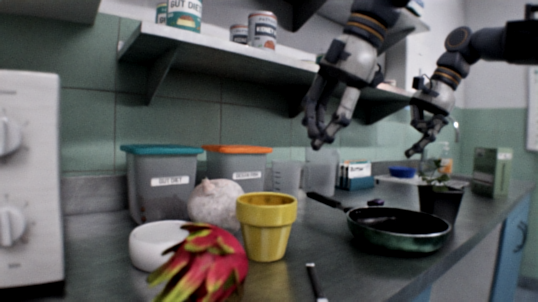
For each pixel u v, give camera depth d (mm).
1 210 257
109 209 673
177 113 791
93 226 558
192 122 821
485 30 492
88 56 639
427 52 1487
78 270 373
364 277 403
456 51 538
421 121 566
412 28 1183
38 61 573
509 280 1222
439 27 1894
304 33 1077
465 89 2269
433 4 1821
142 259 388
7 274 274
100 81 662
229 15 871
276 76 823
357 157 1346
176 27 548
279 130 1030
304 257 469
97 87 658
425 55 1472
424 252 477
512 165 1998
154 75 675
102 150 676
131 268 397
